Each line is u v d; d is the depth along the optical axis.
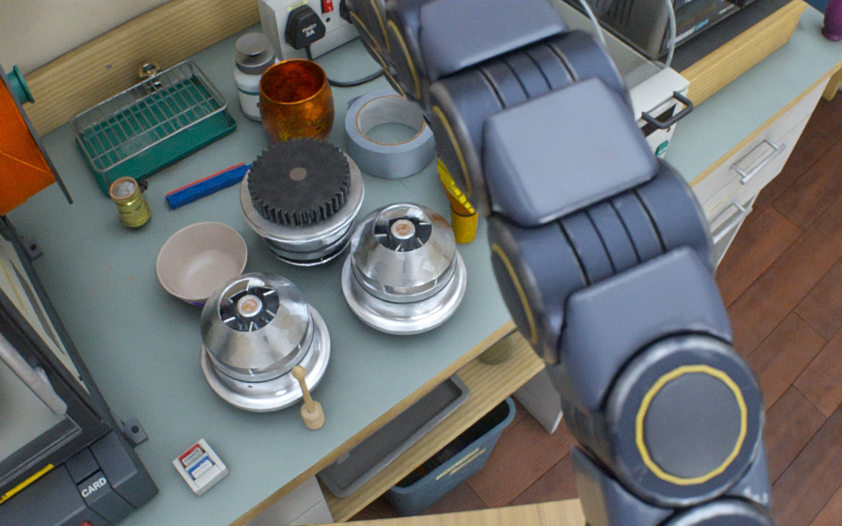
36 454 0.564
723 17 0.938
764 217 2.017
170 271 0.770
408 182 0.883
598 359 0.222
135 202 0.798
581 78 0.242
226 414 0.713
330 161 0.748
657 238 0.225
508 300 0.243
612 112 0.236
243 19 1.030
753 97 0.987
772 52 1.045
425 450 1.049
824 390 1.713
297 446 0.697
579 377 0.226
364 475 1.002
